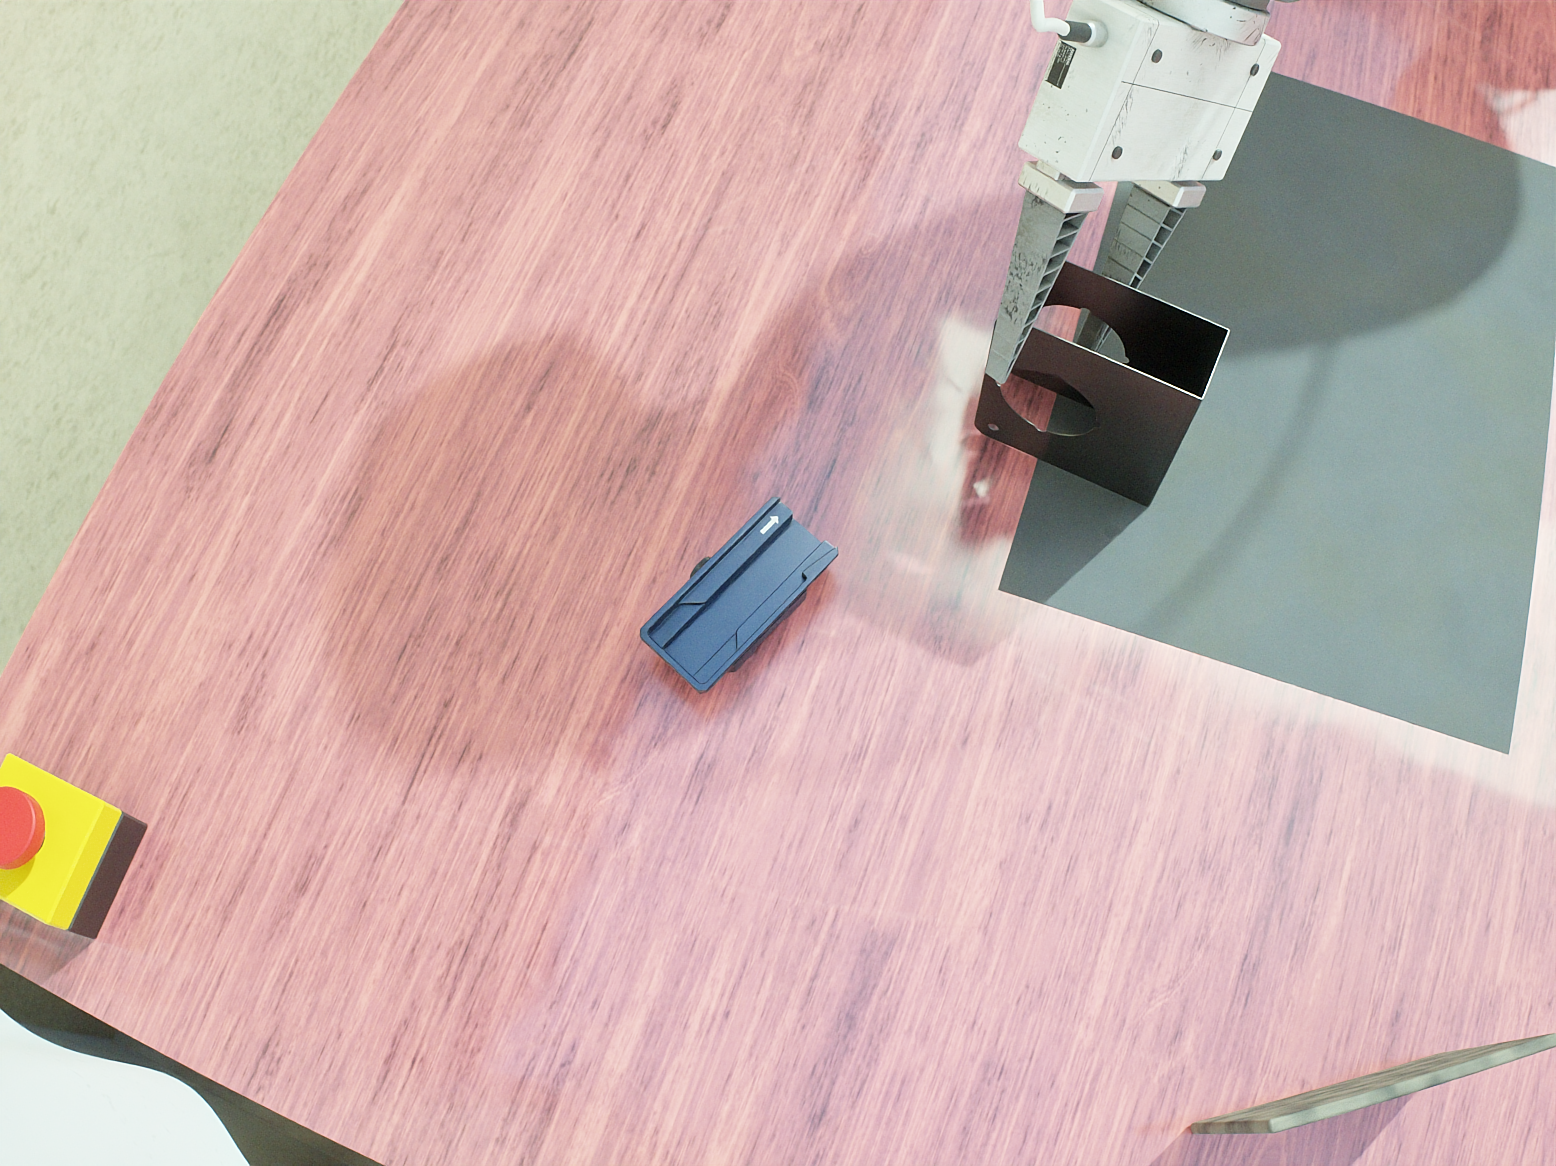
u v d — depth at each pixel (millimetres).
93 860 653
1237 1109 628
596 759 708
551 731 715
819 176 848
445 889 683
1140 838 683
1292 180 839
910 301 810
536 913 678
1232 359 788
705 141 862
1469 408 772
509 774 706
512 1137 635
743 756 707
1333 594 730
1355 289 806
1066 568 741
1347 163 844
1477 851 671
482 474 774
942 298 810
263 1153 1176
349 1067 649
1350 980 649
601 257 829
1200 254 818
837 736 709
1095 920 667
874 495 761
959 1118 633
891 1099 637
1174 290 808
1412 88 870
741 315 809
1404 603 726
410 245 838
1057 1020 649
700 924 674
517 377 798
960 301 809
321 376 804
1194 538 745
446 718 719
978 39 890
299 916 679
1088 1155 623
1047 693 714
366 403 795
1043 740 704
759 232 832
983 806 692
